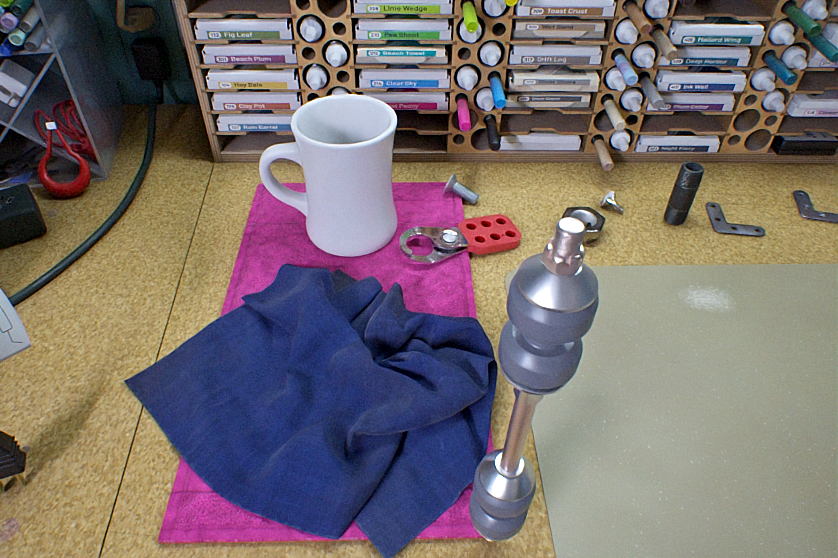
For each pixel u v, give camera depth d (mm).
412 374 436
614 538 385
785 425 446
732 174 684
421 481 407
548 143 685
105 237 593
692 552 379
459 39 597
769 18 588
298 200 563
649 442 435
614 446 433
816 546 382
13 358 485
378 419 418
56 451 426
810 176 683
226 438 424
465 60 612
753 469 421
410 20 590
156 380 469
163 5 699
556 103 649
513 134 672
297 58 607
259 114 657
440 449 413
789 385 473
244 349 486
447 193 643
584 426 444
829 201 649
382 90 633
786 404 460
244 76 619
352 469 397
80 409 451
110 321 514
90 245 578
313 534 381
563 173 681
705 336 508
